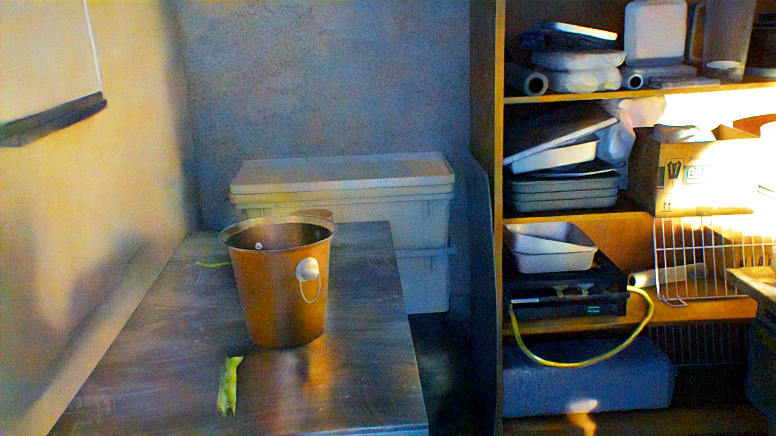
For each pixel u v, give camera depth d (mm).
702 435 2592
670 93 2211
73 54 1532
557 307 2445
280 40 2539
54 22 1453
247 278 1296
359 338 1368
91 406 1185
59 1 1486
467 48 2593
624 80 2240
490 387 2495
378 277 1660
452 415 2572
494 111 2189
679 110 2700
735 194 2223
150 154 2069
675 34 2330
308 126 2630
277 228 1440
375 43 2565
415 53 2585
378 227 2018
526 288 2418
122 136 1836
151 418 1141
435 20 2558
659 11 2317
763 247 2594
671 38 2330
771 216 2596
